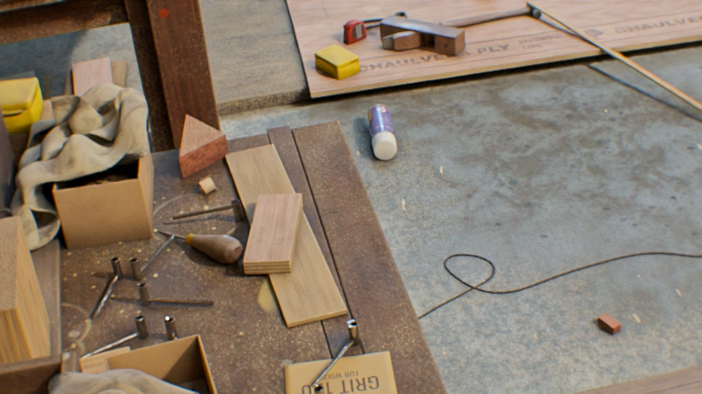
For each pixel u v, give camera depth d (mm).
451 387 2482
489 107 3453
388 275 1421
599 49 3550
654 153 3160
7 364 1078
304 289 1404
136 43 2489
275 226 1488
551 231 2911
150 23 2473
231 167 1653
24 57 4061
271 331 1354
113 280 1451
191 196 1611
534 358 2531
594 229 2900
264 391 1270
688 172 3067
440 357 2564
